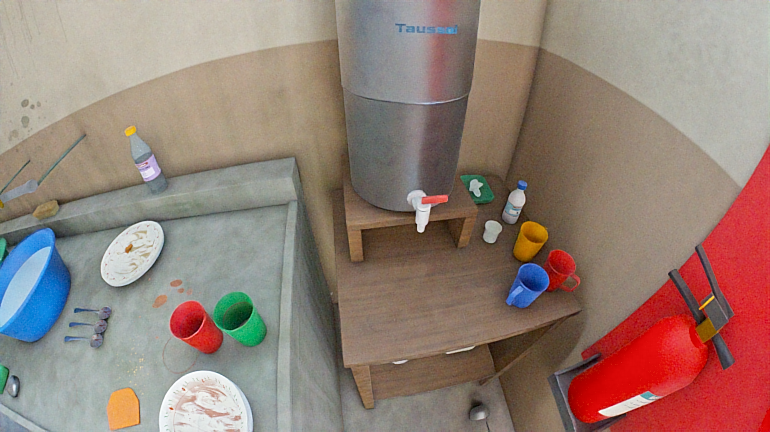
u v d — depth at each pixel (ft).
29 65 1.242
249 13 1.693
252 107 2.250
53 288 1.539
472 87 2.366
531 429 2.630
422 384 3.074
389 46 1.241
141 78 1.812
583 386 1.412
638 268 1.405
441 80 1.361
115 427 1.082
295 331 1.786
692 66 0.760
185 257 2.140
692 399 0.767
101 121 1.947
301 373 1.723
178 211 2.426
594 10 1.324
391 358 1.721
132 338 1.578
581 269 2.025
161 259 2.123
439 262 2.252
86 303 1.741
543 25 1.928
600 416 1.232
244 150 2.531
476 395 3.487
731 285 0.665
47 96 1.541
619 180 1.537
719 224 0.757
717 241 0.772
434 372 3.172
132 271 1.956
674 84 0.922
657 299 1.197
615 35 1.237
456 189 2.203
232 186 2.337
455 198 2.127
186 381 1.218
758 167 0.487
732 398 0.492
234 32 1.771
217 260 2.117
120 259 2.050
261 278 1.996
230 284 1.956
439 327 1.858
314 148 2.639
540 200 2.566
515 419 3.046
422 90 1.385
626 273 1.518
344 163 2.502
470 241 2.392
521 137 2.735
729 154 0.665
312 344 2.292
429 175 1.813
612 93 1.436
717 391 0.609
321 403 2.171
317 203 3.125
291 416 1.296
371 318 1.933
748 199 0.566
